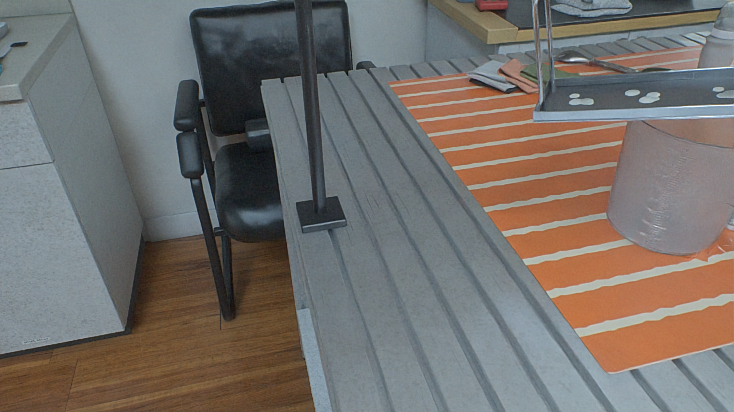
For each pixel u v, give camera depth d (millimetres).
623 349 520
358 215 713
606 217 698
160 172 1942
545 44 1390
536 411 467
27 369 1596
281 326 1718
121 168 1838
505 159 827
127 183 1888
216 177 1651
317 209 692
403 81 1096
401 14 1829
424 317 560
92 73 1689
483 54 1456
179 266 1968
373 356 534
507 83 1034
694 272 609
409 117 957
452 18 1515
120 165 1832
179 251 2040
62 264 1400
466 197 743
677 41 1273
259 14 1597
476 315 561
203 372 1575
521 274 612
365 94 1046
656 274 607
